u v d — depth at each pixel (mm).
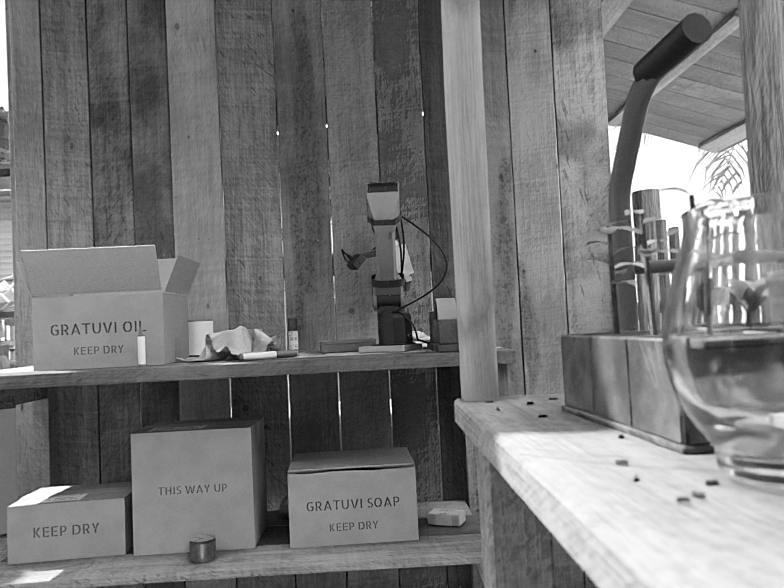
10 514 1701
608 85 3143
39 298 1710
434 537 1729
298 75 2168
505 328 2143
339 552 1651
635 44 2718
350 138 2161
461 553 1602
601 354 452
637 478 299
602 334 516
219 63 2164
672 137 3547
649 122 3436
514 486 377
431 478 2117
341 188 2153
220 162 2150
